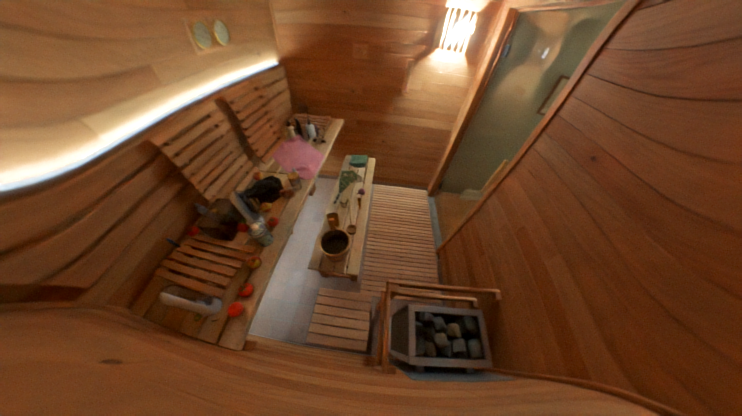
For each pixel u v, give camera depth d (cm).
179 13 61.2
